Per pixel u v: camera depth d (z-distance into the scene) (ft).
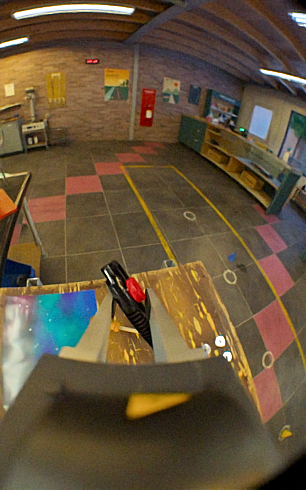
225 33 2.993
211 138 10.706
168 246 5.185
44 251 4.969
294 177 4.979
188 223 5.995
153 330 0.334
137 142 13.408
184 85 10.335
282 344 2.393
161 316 0.325
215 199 7.349
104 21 4.784
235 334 1.064
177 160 10.757
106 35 6.500
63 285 1.474
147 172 8.937
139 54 8.295
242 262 4.649
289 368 1.757
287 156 4.753
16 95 9.270
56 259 4.778
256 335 2.860
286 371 1.742
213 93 10.067
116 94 10.779
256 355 2.463
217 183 8.685
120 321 1.251
